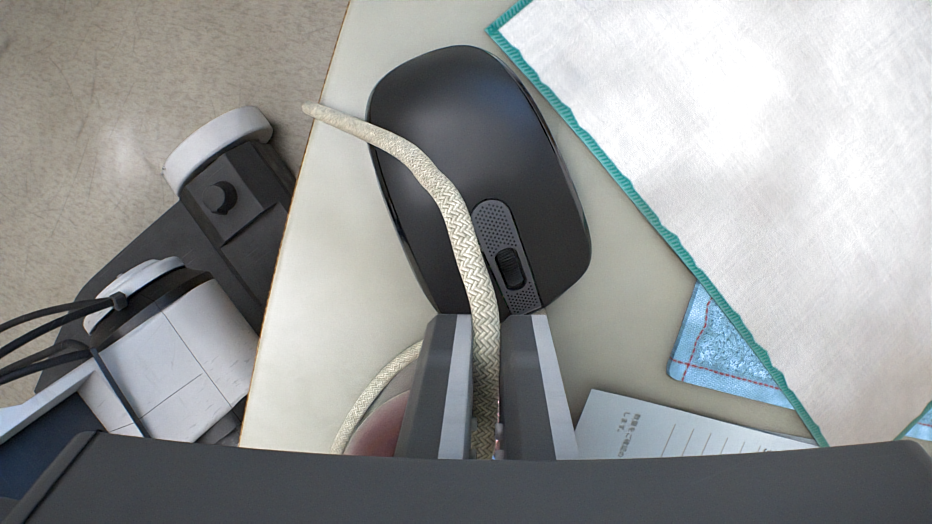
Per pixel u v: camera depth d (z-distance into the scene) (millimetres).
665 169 213
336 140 210
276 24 1004
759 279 217
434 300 195
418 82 177
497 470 52
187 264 891
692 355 221
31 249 1043
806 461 51
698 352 221
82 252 1048
